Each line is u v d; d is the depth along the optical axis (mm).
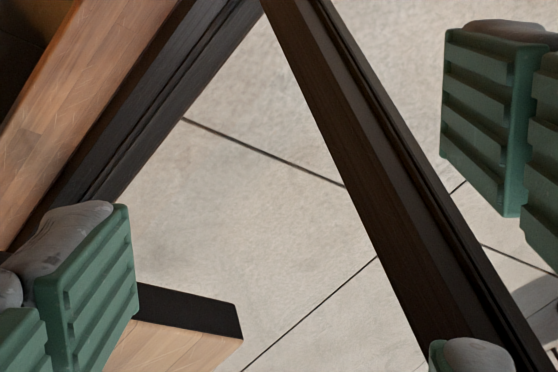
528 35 70
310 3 807
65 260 84
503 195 72
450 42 91
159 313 335
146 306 333
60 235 90
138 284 340
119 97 1111
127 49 1062
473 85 82
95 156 1162
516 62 67
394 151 620
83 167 1174
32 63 1378
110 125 1118
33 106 1098
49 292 79
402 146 627
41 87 1074
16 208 1264
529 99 68
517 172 71
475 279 514
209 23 1017
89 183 1207
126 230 104
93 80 1090
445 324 472
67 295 79
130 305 105
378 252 543
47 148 1173
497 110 71
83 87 1095
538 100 61
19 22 1303
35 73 1061
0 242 1323
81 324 83
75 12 992
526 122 69
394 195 548
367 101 676
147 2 1008
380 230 548
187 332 341
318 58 691
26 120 1116
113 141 1147
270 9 799
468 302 486
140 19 1027
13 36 1322
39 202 1274
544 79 58
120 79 1102
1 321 69
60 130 1150
